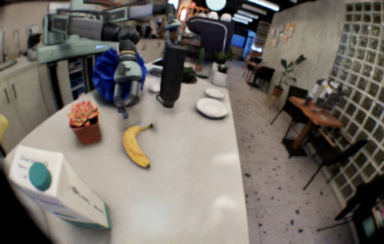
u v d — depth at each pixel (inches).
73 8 17.55
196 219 7.05
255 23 326.57
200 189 10.01
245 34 362.59
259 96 141.18
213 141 16.87
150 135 14.86
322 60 73.45
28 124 14.33
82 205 2.46
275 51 155.89
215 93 30.66
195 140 16.28
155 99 22.91
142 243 3.76
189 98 26.61
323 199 30.95
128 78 12.77
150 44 114.76
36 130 6.06
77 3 17.88
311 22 87.84
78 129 8.36
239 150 60.61
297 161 56.75
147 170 10.37
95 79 14.91
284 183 43.03
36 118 19.00
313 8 83.77
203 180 11.05
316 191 36.39
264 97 142.12
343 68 53.51
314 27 83.88
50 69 18.45
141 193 7.94
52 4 12.37
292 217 26.40
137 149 11.05
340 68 56.02
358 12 37.36
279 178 45.82
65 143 8.05
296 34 111.79
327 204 27.54
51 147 6.33
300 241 15.16
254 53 280.75
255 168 50.82
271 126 87.85
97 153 9.52
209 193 9.77
